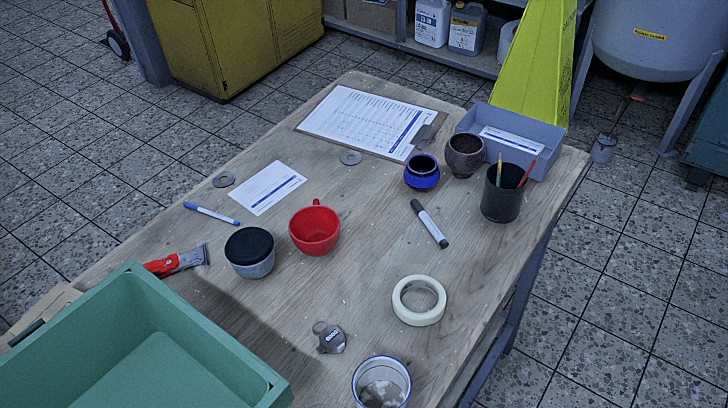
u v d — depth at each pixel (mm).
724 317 1876
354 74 1446
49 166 2596
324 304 925
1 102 3010
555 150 1105
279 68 3162
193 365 847
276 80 3070
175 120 2828
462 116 1295
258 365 678
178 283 968
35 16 3775
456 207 1079
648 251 2095
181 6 2524
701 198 2288
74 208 2382
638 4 2048
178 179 2495
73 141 2730
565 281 2009
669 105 2766
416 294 933
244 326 900
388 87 1396
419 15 2958
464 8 2845
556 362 1779
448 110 1314
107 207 2379
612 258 2077
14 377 710
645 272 2025
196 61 2760
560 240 2151
